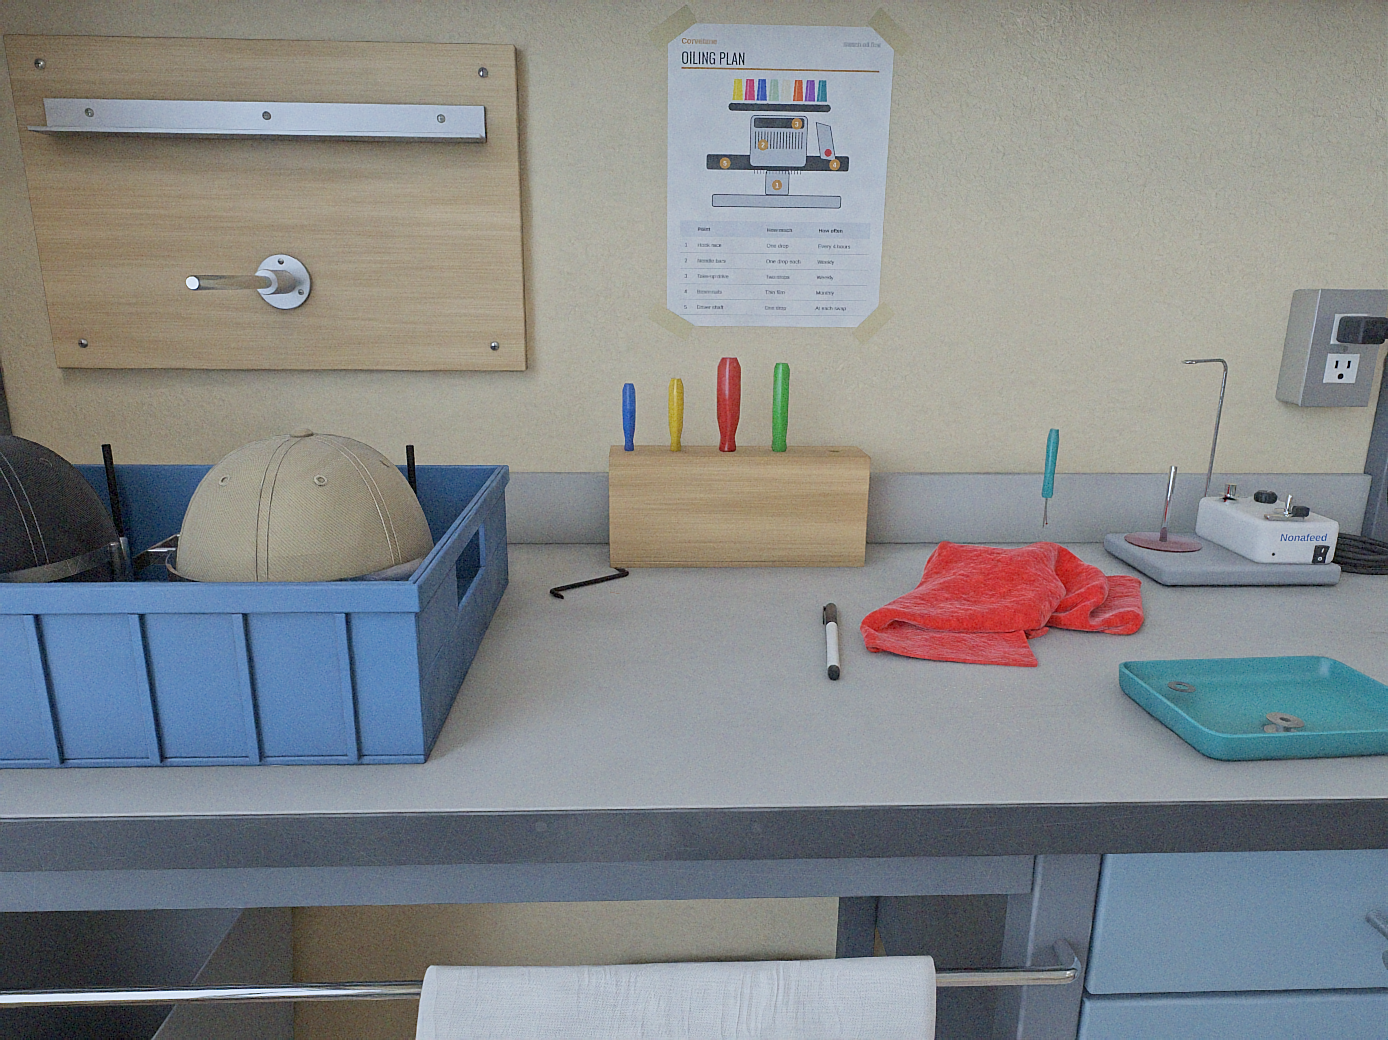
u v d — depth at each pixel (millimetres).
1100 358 973
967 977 530
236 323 911
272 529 626
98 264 892
